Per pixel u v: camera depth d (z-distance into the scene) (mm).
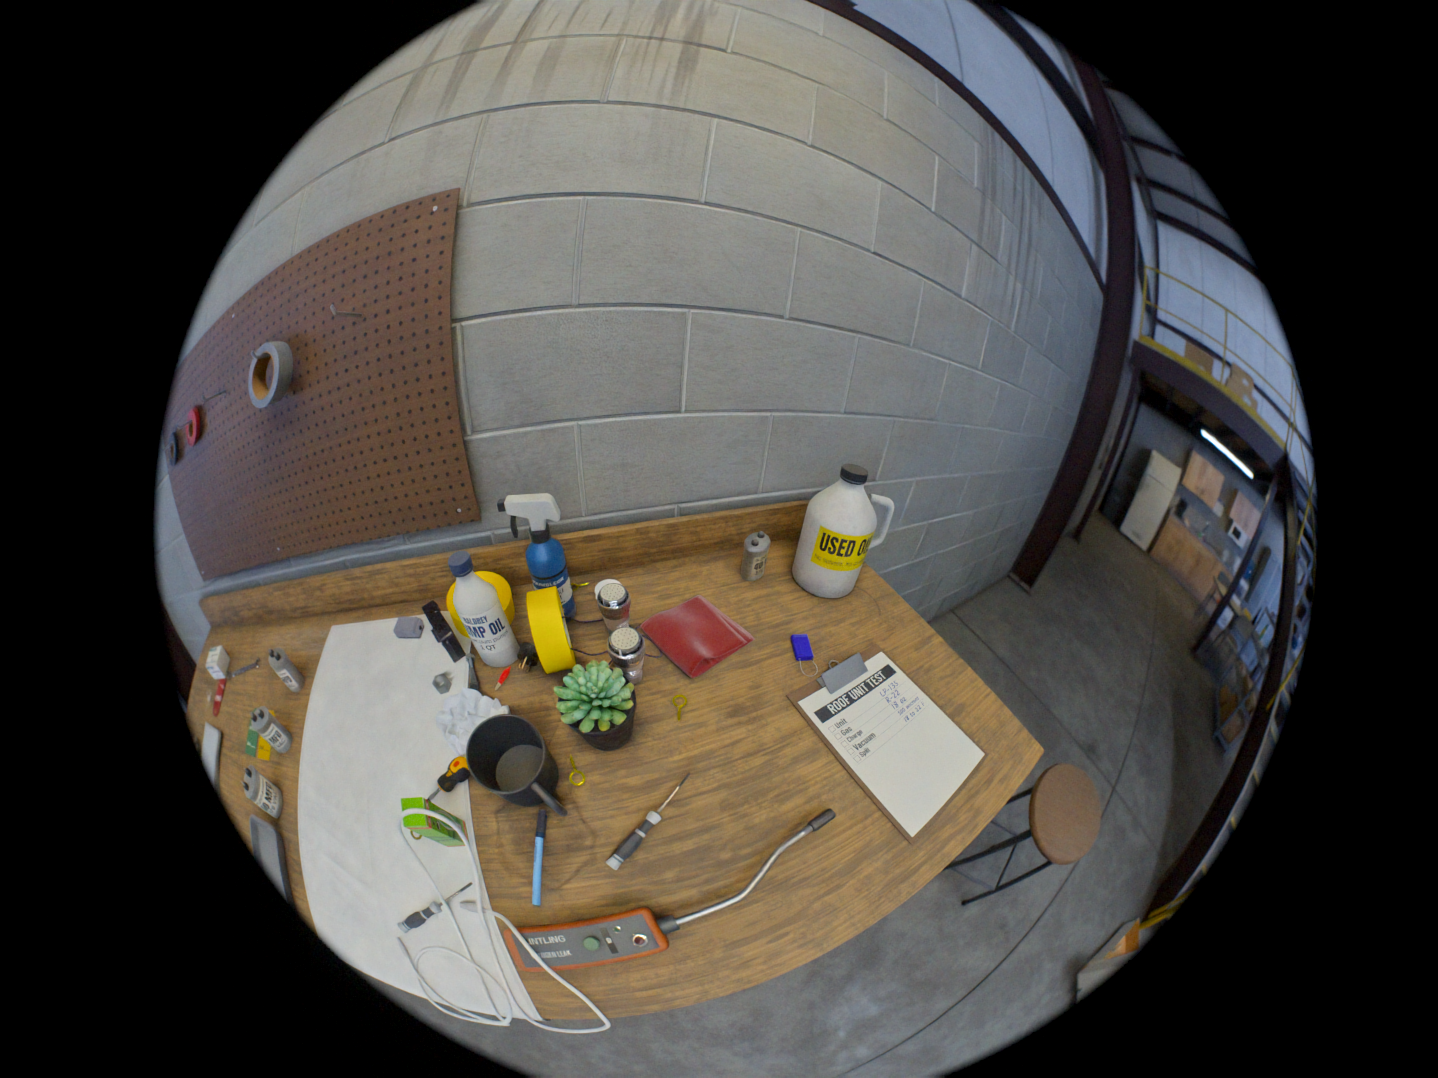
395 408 396
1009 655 1741
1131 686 1369
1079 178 716
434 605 496
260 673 213
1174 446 2826
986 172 537
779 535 916
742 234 518
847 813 380
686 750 451
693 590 737
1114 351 1301
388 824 206
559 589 569
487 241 352
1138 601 2264
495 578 599
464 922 146
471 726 389
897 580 1448
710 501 824
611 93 257
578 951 162
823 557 705
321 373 274
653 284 518
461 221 306
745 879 299
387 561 526
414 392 404
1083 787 504
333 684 331
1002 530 1831
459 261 347
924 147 467
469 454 528
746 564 761
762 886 291
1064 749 1130
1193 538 2411
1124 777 823
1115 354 1302
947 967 386
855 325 716
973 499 1411
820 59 271
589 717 385
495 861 245
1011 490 1602
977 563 1880
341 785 202
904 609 748
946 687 568
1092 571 2688
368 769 256
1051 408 1407
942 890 704
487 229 339
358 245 203
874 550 1230
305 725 229
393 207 204
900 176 515
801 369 729
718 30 187
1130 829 519
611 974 157
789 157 440
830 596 749
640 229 451
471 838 258
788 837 351
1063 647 1776
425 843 217
